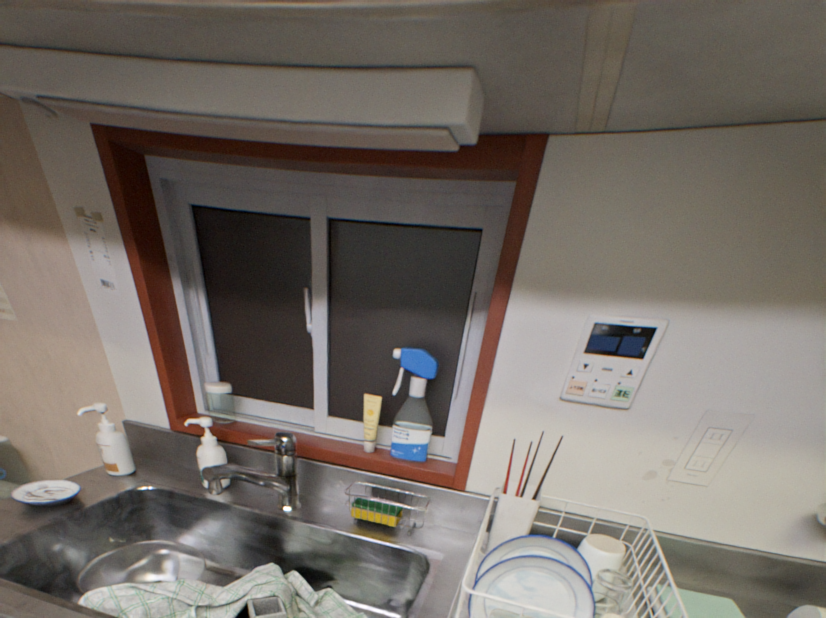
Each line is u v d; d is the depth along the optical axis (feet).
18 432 4.259
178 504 3.372
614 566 2.351
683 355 2.210
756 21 1.166
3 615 2.046
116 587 2.654
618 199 1.988
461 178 2.256
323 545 3.116
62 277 3.143
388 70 1.497
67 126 2.587
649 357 2.229
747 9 1.121
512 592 1.898
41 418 4.039
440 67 1.465
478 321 2.623
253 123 1.704
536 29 1.232
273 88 1.617
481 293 2.540
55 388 3.767
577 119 1.786
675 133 1.850
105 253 2.913
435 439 3.137
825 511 2.260
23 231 3.053
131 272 2.899
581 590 1.755
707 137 1.833
